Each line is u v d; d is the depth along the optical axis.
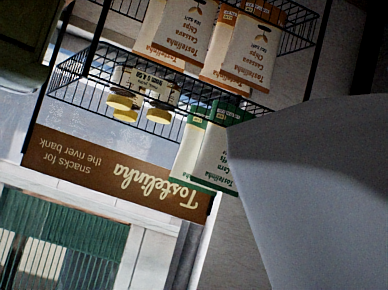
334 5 2.201
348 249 0.054
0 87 1.604
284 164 0.058
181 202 1.907
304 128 0.071
